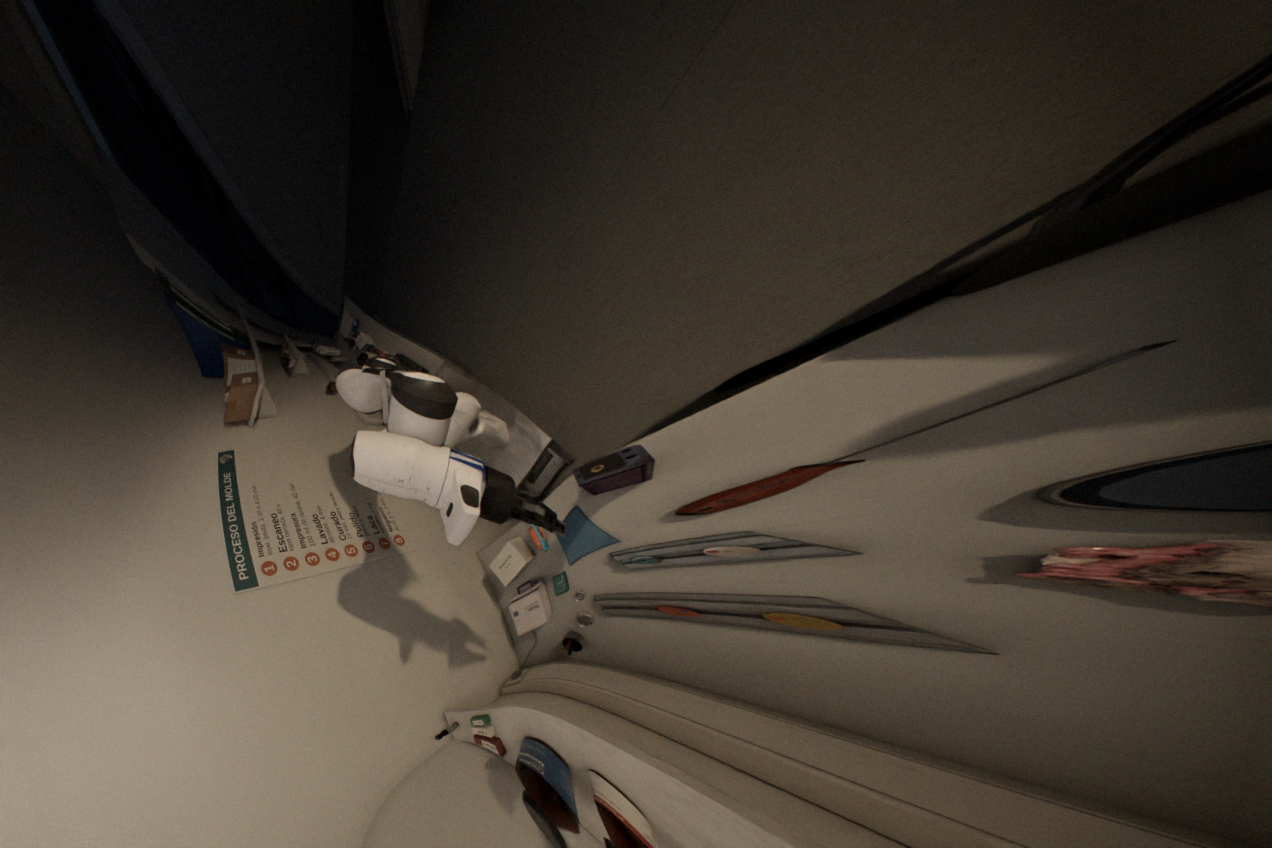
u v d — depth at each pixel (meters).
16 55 1.341
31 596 0.387
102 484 0.520
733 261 0.805
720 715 0.389
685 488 0.407
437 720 0.589
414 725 0.563
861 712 0.407
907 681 0.388
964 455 0.351
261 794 0.357
